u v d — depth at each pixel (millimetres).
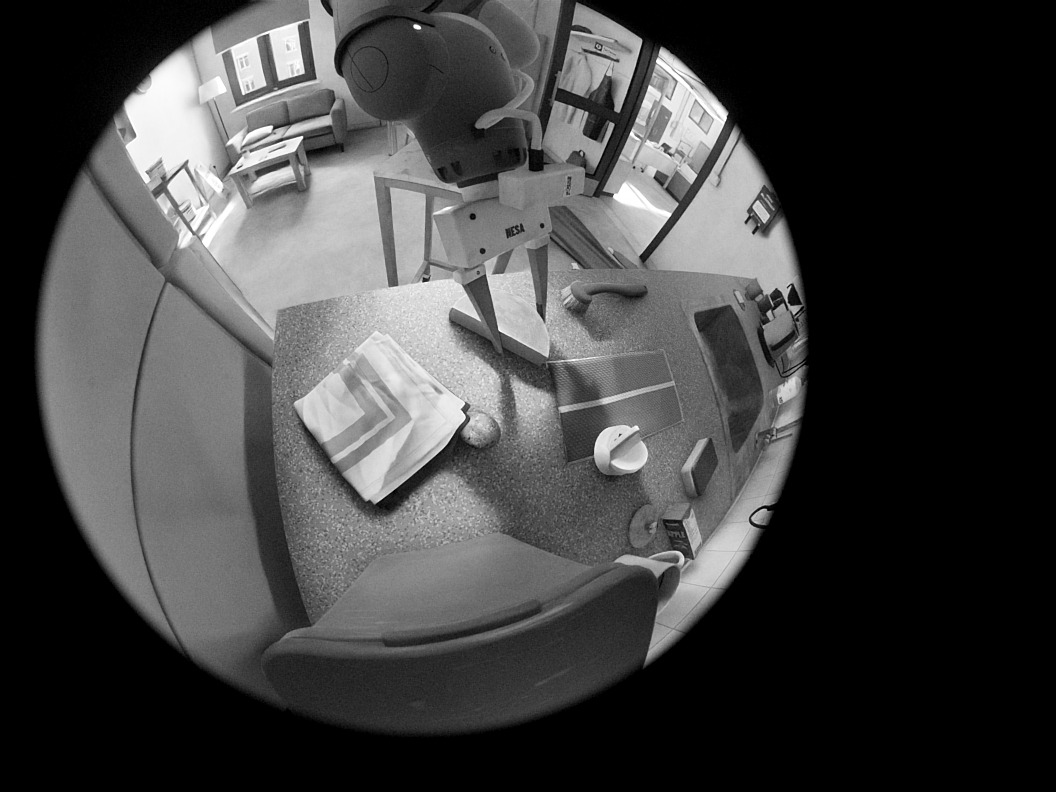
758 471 170
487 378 313
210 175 1769
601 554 209
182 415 177
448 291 367
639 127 2395
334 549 224
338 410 285
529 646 50
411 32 79
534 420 291
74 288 52
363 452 266
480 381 311
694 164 3742
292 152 1592
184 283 202
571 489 253
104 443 73
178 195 1573
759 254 500
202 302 238
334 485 257
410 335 336
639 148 1498
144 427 122
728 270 837
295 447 273
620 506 236
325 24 1095
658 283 405
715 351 515
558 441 279
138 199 106
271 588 200
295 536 227
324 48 1448
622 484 249
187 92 969
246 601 146
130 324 120
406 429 278
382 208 646
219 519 180
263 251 1652
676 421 277
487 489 258
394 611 97
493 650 51
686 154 3531
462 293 366
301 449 272
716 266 945
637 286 371
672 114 2460
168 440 149
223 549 162
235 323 308
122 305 109
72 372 52
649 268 1672
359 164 2196
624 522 225
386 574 161
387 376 304
